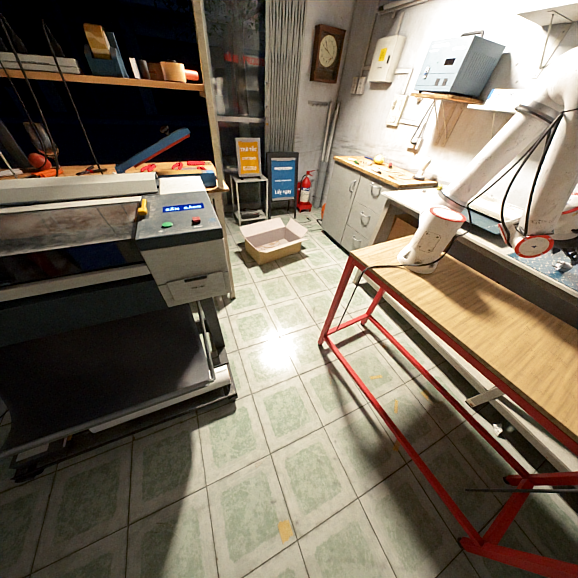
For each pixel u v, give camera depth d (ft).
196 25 2.120
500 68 3.684
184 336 2.978
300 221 8.890
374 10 5.455
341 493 2.852
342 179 6.379
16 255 1.769
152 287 1.749
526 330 2.005
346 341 4.688
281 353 4.363
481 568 2.430
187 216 1.739
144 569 2.268
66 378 2.548
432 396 3.915
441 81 3.706
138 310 1.853
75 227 1.769
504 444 3.403
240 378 3.924
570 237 2.099
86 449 2.736
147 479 2.811
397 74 5.351
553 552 2.552
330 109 7.531
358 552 2.471
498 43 3.391
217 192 3.427
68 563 2.253
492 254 2.987
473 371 3.706
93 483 2.736
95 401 2.630
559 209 1.748
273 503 2.736
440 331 2.013
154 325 2.737
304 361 4.268
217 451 3.098
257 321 4.917
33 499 2.581
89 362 2.595
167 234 1.513
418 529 2.641
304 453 3.157
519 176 3.816
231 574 2.291
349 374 3.761
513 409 3.261
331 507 2.744
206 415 3.435
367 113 6.473
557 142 1.571
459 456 3.247
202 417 3.409
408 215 4.767
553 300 3.794
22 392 2.406
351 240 6.707
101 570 2.239
